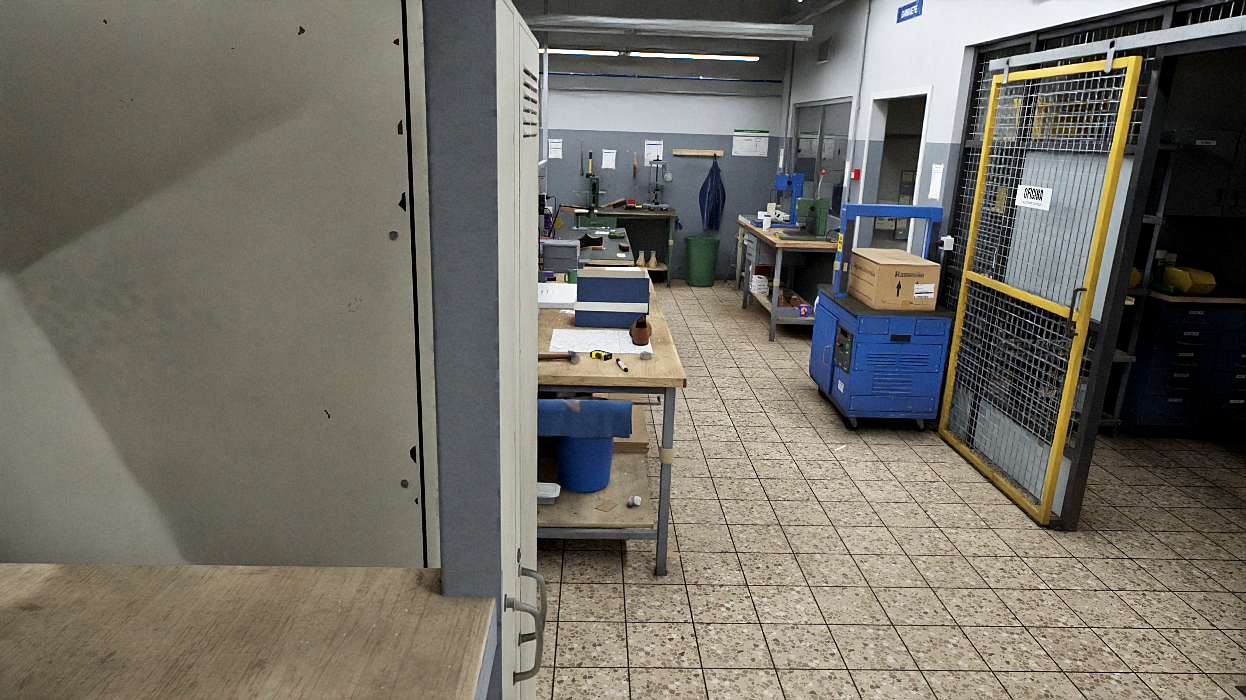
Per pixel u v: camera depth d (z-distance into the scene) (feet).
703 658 8.750
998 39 14.004
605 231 22.028
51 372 2.016
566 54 29.082
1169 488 13.562
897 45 18.482
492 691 1.781
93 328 1.988
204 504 2.129
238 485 2.117
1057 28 12.466
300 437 2.085
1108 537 11.785
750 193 30.676
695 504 12.371
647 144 30.050
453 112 1.437
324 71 1.838
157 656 1.491
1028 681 8.565
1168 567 11.002
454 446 1.616
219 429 2.072
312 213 1.927
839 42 22.921
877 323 14.924
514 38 3.230
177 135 1.868
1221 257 16.398
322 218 1.931
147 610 1.628
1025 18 12.981
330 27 1.813
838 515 12.173
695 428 15.558
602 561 10.645
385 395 2.060
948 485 13.373
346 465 2.111
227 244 1.941
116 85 1.833
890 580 10.428
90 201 1.903
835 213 23.276
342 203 1.922
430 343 2.028
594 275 12.204
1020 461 13.307
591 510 10.610
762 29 21.681
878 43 19.736
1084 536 11.789
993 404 13.474
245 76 1.836
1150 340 15.366
